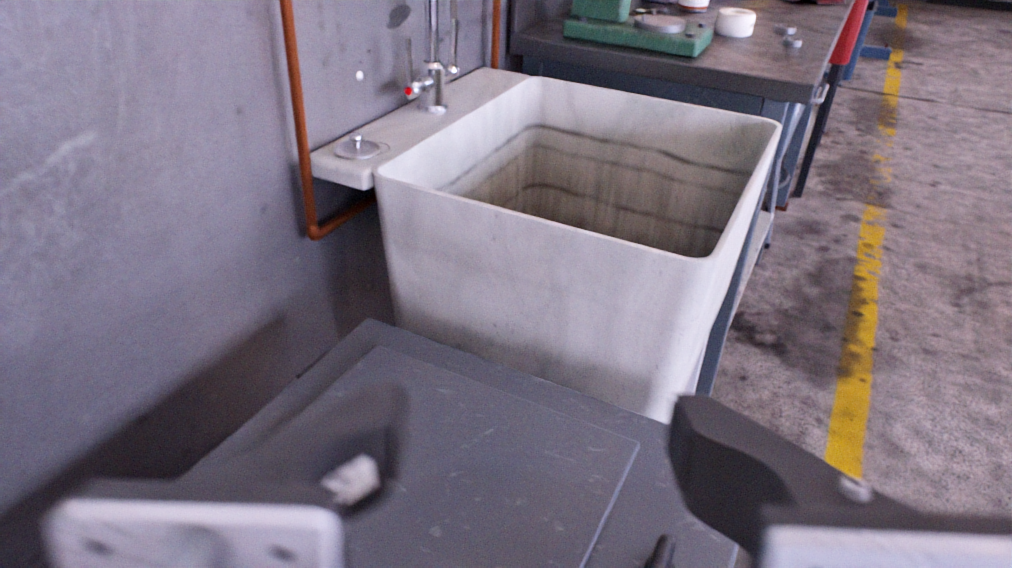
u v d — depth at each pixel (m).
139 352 0.873
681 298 0.858
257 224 0.996
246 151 0.940
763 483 0.150
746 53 1.462
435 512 0.725
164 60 0.792
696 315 0.883
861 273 2.492
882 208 2.939
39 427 0.779
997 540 0.110
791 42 1.517
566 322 0.961
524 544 0.697
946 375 2.034
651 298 0.876
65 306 0.766
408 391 0.877
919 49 5.192
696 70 1.377
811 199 2.986
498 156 1.354
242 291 1.007
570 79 1.541
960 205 2.991
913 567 0.108
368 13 1.090
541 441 0.814
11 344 0.725
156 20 0.770
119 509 0.113
